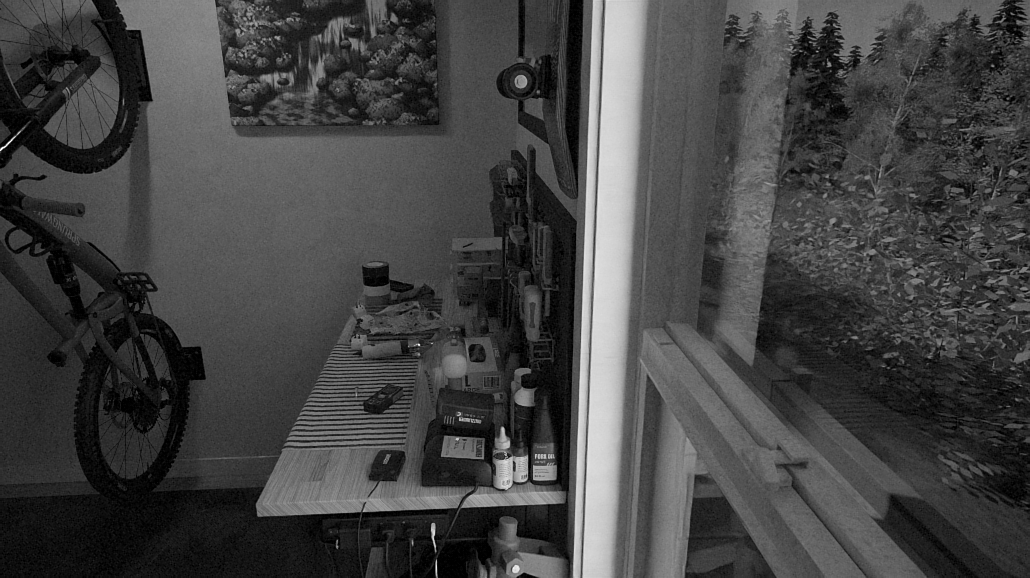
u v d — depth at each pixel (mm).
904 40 31868
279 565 2460
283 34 2460
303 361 2906
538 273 1486
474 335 2092
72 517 2738
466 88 2597
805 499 630
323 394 1695
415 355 1923
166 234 2694
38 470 2965
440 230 2766
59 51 2080
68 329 2058
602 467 1173
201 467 3017
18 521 2715
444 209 2740
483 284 2595
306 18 2448
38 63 2068
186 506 2806
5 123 1859
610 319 1086
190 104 2547
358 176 2674
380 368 1851
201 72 2514
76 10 2421
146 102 2534
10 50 2448
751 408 781
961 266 7648
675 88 959
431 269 2816
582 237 1068
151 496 2876
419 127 2631
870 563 530
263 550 2540
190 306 2794
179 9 2443
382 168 2671
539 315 1314
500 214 2262
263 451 3029
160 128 2566
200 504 2819
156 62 2493
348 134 2621
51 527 2677
